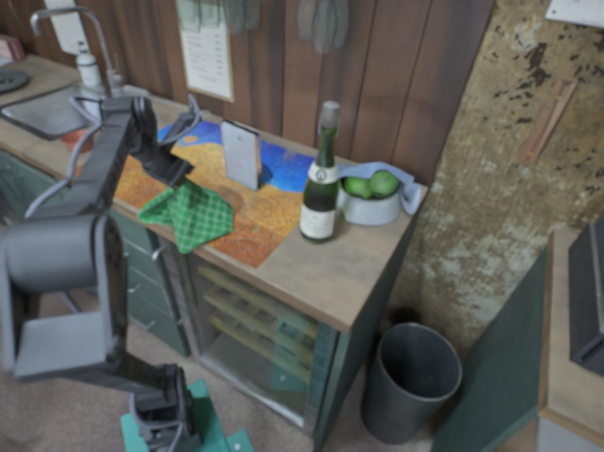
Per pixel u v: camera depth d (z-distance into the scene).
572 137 0.848
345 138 1.160
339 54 1.017
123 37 1.449
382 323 1.613
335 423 1.402
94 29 1.516
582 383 0.627
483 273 1.184
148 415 0.618
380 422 1.262
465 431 1.015
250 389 1.339
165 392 0.580
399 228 0.933
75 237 0.294
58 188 0.381
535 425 0.947
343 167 1.082
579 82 0.783
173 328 1.338
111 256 0.311
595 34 0.725
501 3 0.778
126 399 1.423
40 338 0.288
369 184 0.956
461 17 0.817
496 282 1.177
